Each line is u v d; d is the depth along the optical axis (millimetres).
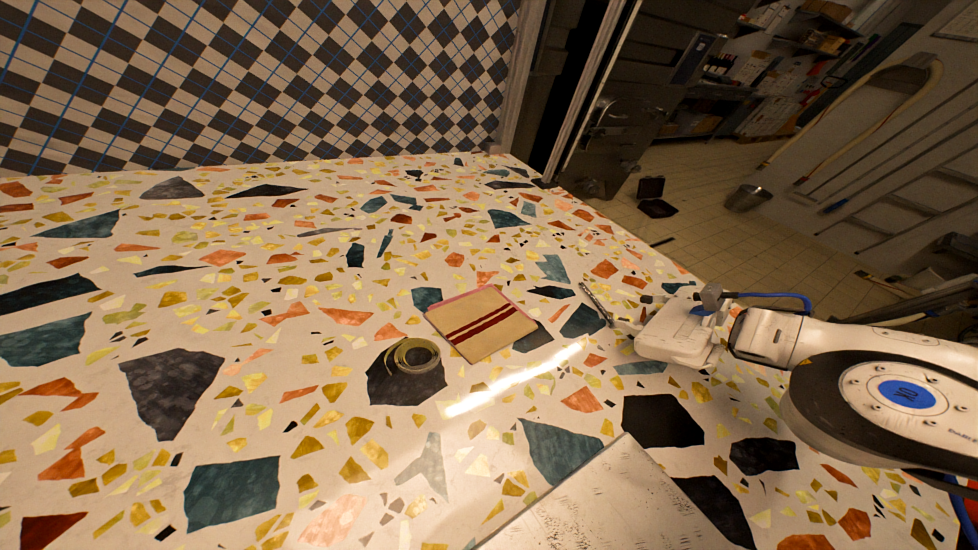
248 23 483
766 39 4029
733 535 306
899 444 184
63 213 468
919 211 2093
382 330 411
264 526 254
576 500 297
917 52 1821
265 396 327
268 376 343
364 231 559
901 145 2024
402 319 430
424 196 685
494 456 322
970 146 1828
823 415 213
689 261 2010
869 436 193
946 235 2029
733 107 4174
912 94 1895
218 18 464
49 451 265
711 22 1351
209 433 294
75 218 465
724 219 2603
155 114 524
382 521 269
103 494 252
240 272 443
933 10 5193
